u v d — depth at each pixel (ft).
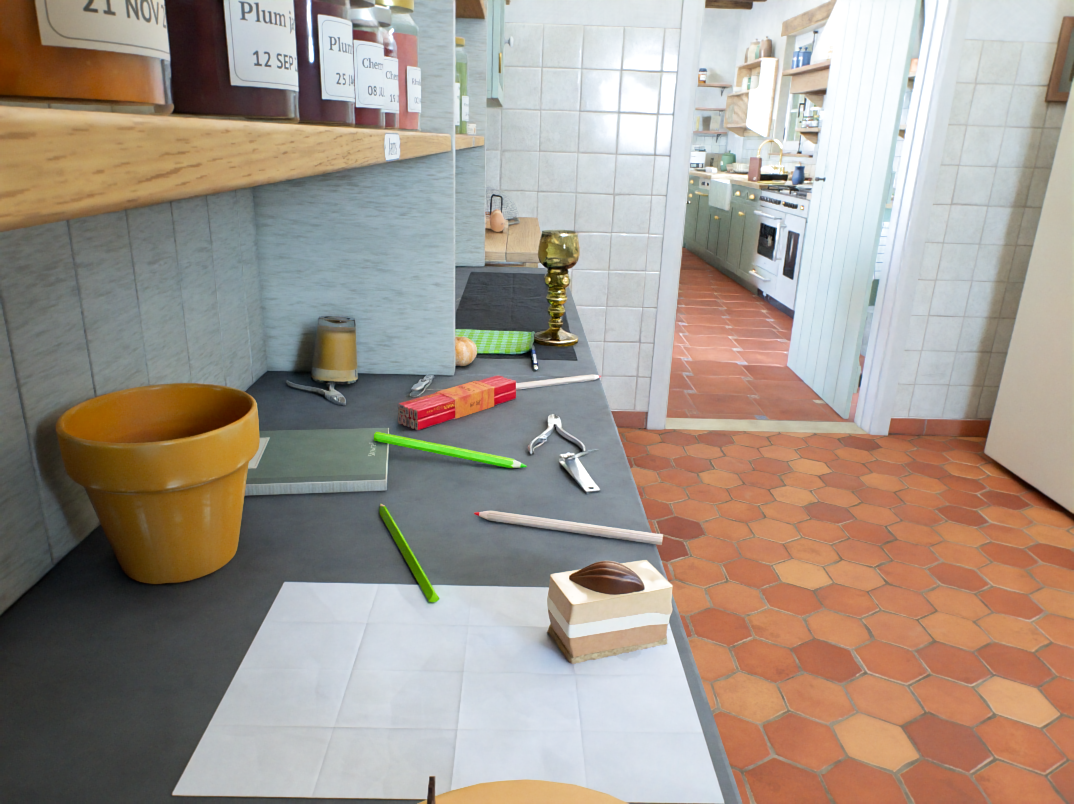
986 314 10.749
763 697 5.831
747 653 6.332
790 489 9.401
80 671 1.651
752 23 28.834
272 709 1.558
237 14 1.182
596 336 10.785
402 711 1.565
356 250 3.567
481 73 6.449
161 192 0.656
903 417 11.242
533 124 9.863
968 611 7.011
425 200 3.498
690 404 12.346
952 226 10.345
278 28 1.238
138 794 1.351
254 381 3.568
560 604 1.729
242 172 0.847
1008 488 9.623
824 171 13.010
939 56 9.667
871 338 11.281
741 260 22.447
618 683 1.666
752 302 20.588
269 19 1.219
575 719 1.559
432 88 3.344
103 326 2.242
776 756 5.275
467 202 6.790
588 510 2.448
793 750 5.327
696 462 10.105
